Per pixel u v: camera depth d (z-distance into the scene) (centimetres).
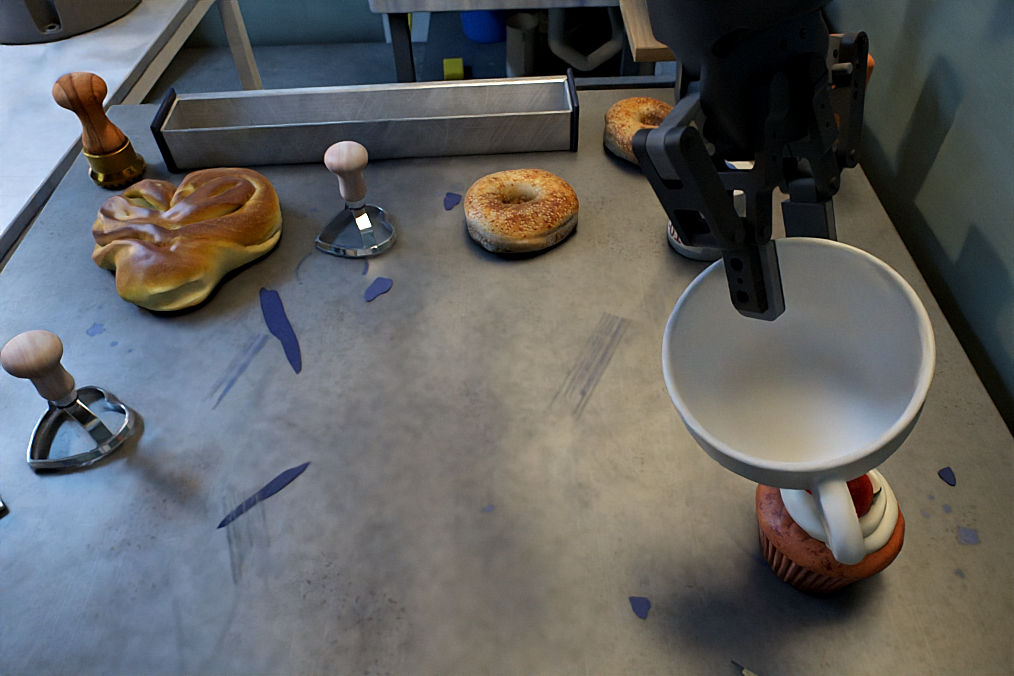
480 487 47.3
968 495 46.0
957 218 60.3
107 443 49.4
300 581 43.4
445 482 47.7
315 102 73.5
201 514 46.6
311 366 54.6
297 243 64.0
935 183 63.4
